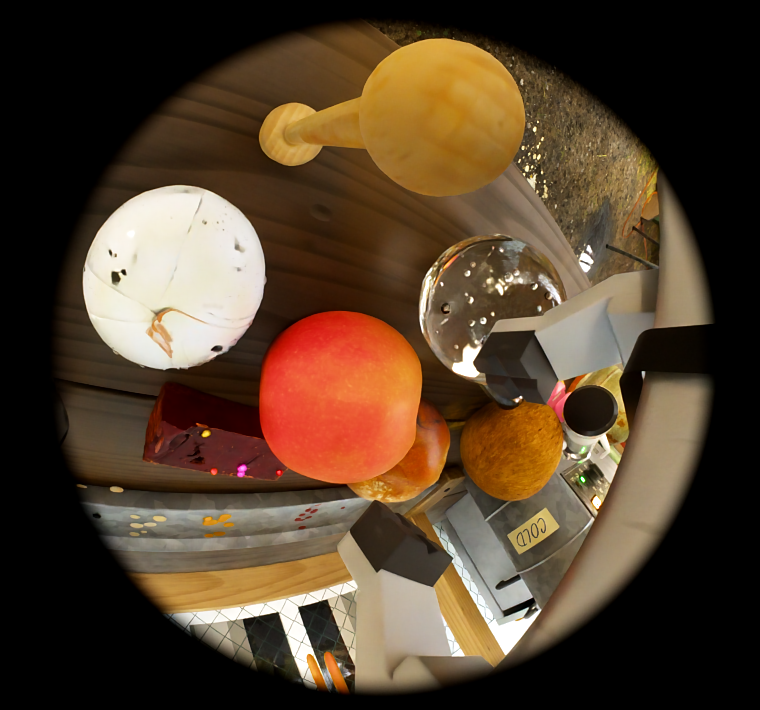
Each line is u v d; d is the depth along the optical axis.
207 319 0.075
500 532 0.363
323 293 0.139
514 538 0.337
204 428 0.124
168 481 0.176
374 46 0.073
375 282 0.148
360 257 0.135
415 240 0.141
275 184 0.097
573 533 0.294
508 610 0.453
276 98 0.075
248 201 0.097
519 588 0.439
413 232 0.137
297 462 0.100
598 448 0.838
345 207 0.116
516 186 0.141
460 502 0.606
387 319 0.168
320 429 0.093
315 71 0.073
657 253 2.005
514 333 0.066
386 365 0.104
